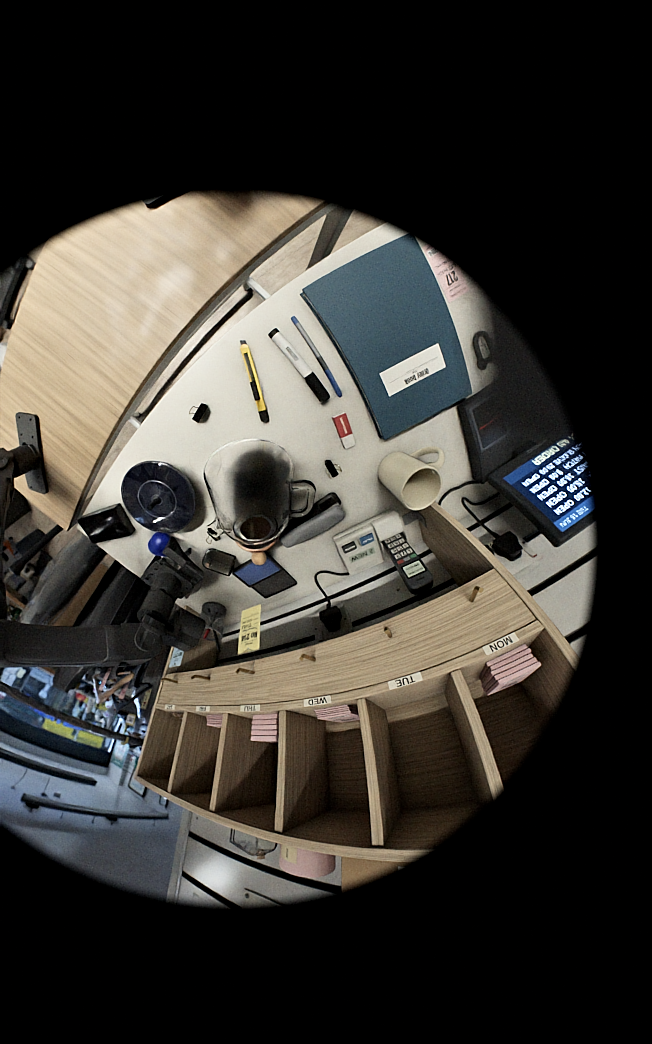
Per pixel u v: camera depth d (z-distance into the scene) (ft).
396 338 0.622
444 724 0.625
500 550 0.784
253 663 1.177
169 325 0.714
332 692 0.771
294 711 0.877
